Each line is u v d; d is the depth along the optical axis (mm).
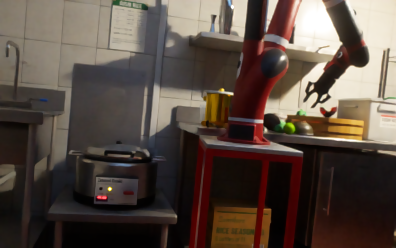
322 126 1929
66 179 2229
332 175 1869
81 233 2202
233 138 1383
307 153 2041
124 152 1713
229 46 2215
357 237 1976
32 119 1546
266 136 1777
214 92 1949
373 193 1979
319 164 1914
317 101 1770
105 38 2223
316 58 2336
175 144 2359
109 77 2237
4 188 2158
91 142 2240
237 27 2395
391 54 2653
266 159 1222
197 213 1663
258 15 1385
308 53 2196
